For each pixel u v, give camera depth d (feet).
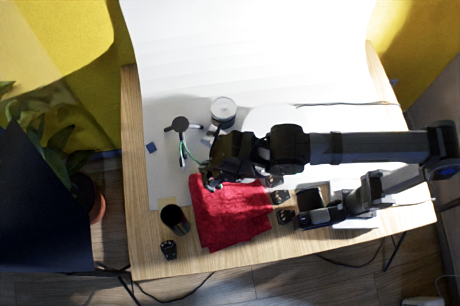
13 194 1.431
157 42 3.119
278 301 4.831
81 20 2.731
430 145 1.542
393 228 2.851
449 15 3.339
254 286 4.920
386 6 3.165
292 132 1.675
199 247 2.767
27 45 2.819
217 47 3.263
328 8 3.051
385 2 3.104
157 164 3.029
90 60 3.286
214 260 2.728
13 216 1.390
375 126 3.235
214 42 3.226
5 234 1.355
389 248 5.153
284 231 2.834
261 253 2.759
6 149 1.518
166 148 3.091
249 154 1.649
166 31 3.028
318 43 3.379
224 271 4.995
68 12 2.596
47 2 2.416
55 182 1.462
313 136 1.657
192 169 3.020
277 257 2.748
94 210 4.598
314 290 4.899
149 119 3.201
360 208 2.636
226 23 3.070
